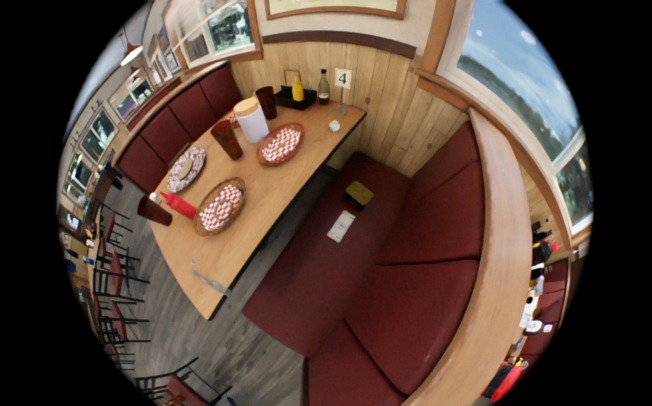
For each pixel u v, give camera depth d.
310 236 0.723
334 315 0.559
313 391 0.215
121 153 0.351
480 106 0.312
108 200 1.324
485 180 0.209
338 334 0.441
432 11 0.139
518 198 0.174
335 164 1.257
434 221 0.385
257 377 0.594
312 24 0.390
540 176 0.209
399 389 0.095
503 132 0.303
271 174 0.523
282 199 0.480
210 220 0.440
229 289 0.357
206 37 0.583
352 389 0.156
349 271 0.649
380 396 0.100
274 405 0.418
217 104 0.915
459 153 0.390
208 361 0.581
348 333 0.396
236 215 0.431
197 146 0.622
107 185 0.911
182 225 0.432
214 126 0.689
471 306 0.114
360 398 0.118
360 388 0.148
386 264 0.560
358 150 0.985
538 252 0.199
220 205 0.466
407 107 0.563
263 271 1.047
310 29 0.418
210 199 0.481
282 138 0.595
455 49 0.245
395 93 0.541
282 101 0.685
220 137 0.636
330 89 0.700
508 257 0.124
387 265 0.521
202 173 0.537
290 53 0.580
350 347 0.318
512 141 0.286
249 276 1.023
